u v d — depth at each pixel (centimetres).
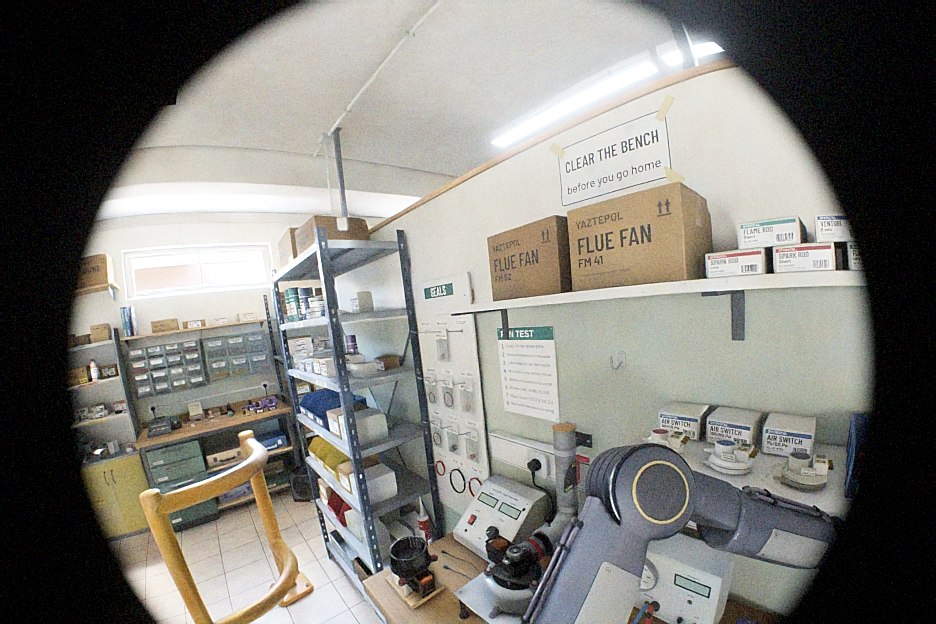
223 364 324.3
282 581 160.2
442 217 132.6
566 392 103.8
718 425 64.2
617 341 88.5
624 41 145.2
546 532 92.0
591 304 92.2
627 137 75.5
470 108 204.8
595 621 28.9
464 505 153.1
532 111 210.7
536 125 220.3
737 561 73.2
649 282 58.6
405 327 169.8
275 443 326.8
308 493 326.3
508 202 106.8
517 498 109.2
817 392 57.5
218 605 189.8
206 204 290.1
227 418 303.9
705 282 49.5
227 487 136.4
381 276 179.0
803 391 59.5
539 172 96.1
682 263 54.0
